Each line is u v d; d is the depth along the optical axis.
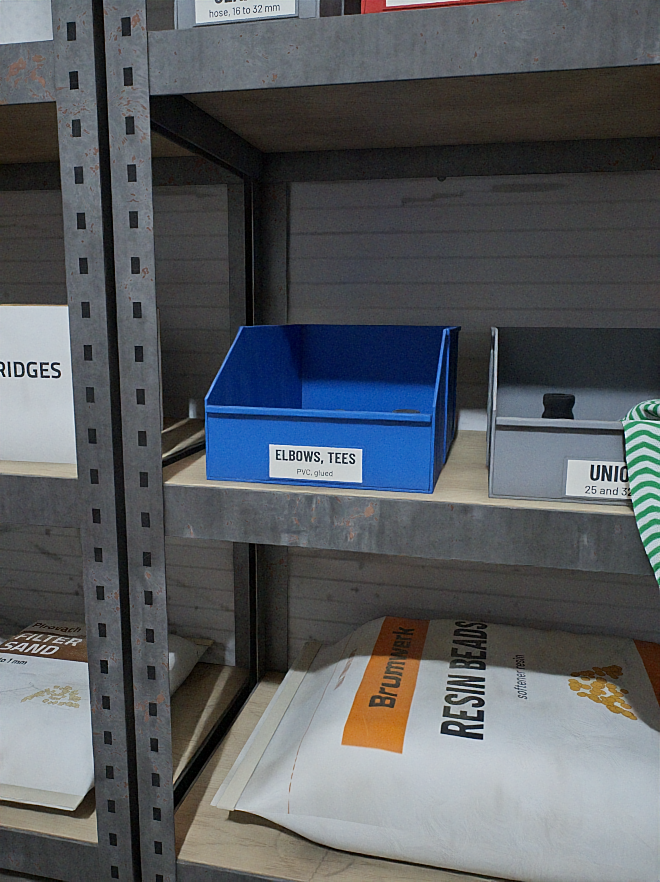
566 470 0.586
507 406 0.908
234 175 0.978
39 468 0.703
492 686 0.783
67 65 0.597
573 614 0.989
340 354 0.946
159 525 0.652
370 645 0.893
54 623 1.067
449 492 0.623
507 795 0.655
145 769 0.701
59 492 0.672
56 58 0.598
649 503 0.555
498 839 0.657
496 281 0.937
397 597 1.042
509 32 0.521
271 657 1.097
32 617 1.191
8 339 0.715
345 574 1.054
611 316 0.913
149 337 0.622
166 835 0.709
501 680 0.796
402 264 0.960
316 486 0.638
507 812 0.653
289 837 0.748
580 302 0.918
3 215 1.078
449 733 0.697
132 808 0.720
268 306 1.003
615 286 0.906
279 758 0.748
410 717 0.728
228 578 1.098
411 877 0.696
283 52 0.559
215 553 1.096
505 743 0.682
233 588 1.099
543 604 0.996
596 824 0.637
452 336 0.786
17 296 1.096
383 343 0.930
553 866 0.650
